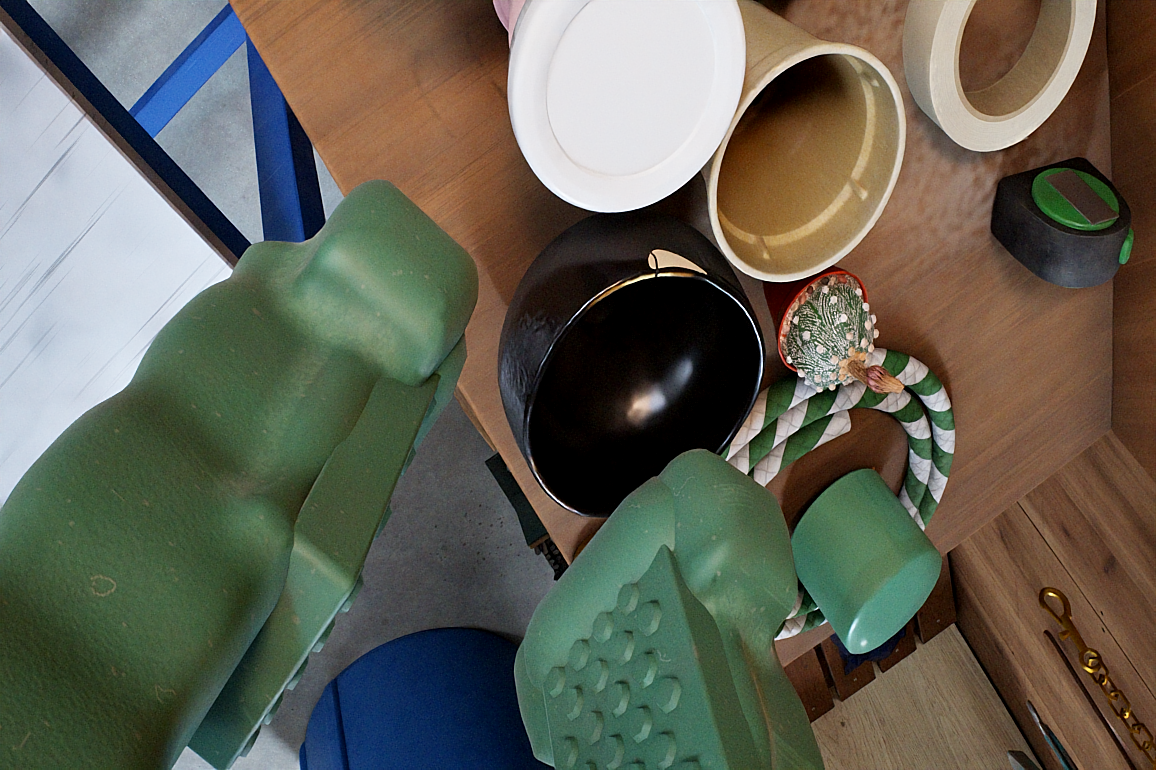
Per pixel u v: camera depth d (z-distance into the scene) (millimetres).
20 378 556
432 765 1727
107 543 57
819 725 1747
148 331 571
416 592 1888
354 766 1778
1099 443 854
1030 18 512
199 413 71
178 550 60
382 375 87
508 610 2000
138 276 550
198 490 65
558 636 110
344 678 1908
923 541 610
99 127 499
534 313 434
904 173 541
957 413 671
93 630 53
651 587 102
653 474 506
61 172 503
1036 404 699
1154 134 532
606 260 424
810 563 633
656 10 335
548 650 111
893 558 597
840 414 611
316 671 1915
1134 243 605
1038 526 1109
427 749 1750
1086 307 661
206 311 78
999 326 638
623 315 512
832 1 468
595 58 338
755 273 427
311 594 68
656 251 427
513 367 442
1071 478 951
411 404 87
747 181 466
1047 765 1513
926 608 1635
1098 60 544
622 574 106
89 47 1181
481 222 471
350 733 1825
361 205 90
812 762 98
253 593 64
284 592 68
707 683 91
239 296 82
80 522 56
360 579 71
